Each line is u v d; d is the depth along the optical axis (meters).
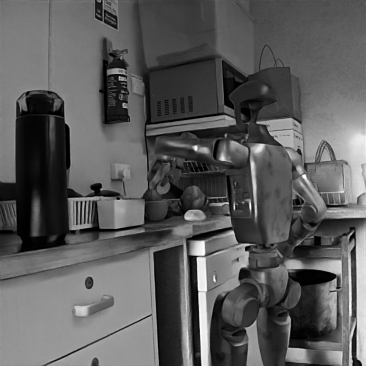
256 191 1.167
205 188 2.620
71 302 0.827
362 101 2.205
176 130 2.122
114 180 1.953
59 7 1.659
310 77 2.333
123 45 2.069
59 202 0.936
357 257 2.213
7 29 1.415
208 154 1.164
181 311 1.277
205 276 1.313
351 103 2.232
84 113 1.783
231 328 1.191
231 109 2.083
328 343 1.820
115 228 1.207
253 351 1.706
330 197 2.027
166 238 1.143
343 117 2.252
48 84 1.595
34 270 0.720
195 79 2.060
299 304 1.897
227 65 2.064
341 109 2.257
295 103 2.209
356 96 2.220
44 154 0.918
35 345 0.732
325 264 2.290
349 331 1.792
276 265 1.235
